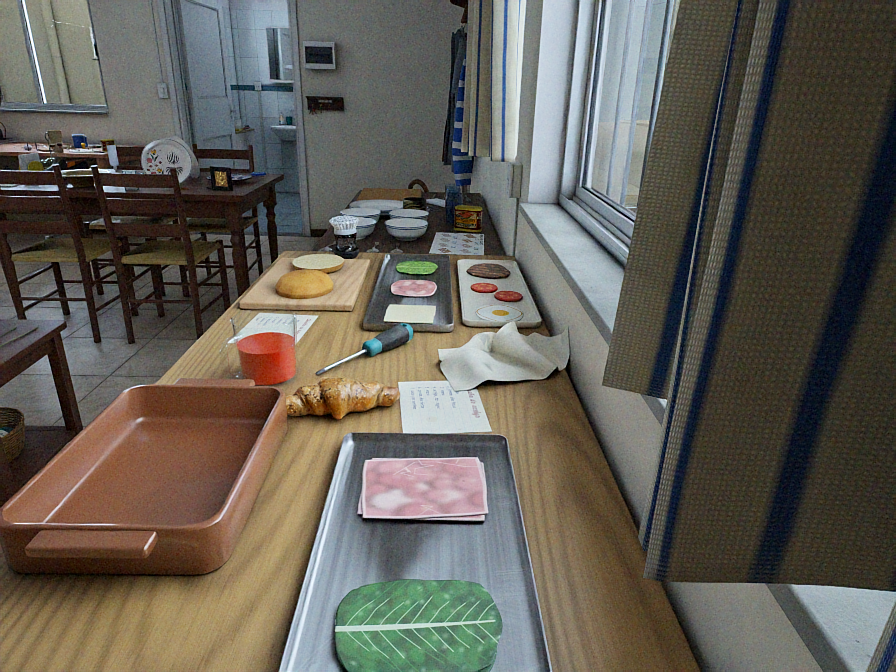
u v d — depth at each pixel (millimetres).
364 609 498
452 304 1188
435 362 971
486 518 616
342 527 598
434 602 507
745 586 421
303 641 474
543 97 1375
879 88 126
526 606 512
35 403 2527
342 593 520
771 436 160
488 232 2155
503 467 701
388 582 526
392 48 4888
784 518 171
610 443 746
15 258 2970
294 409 785
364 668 448
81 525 513
